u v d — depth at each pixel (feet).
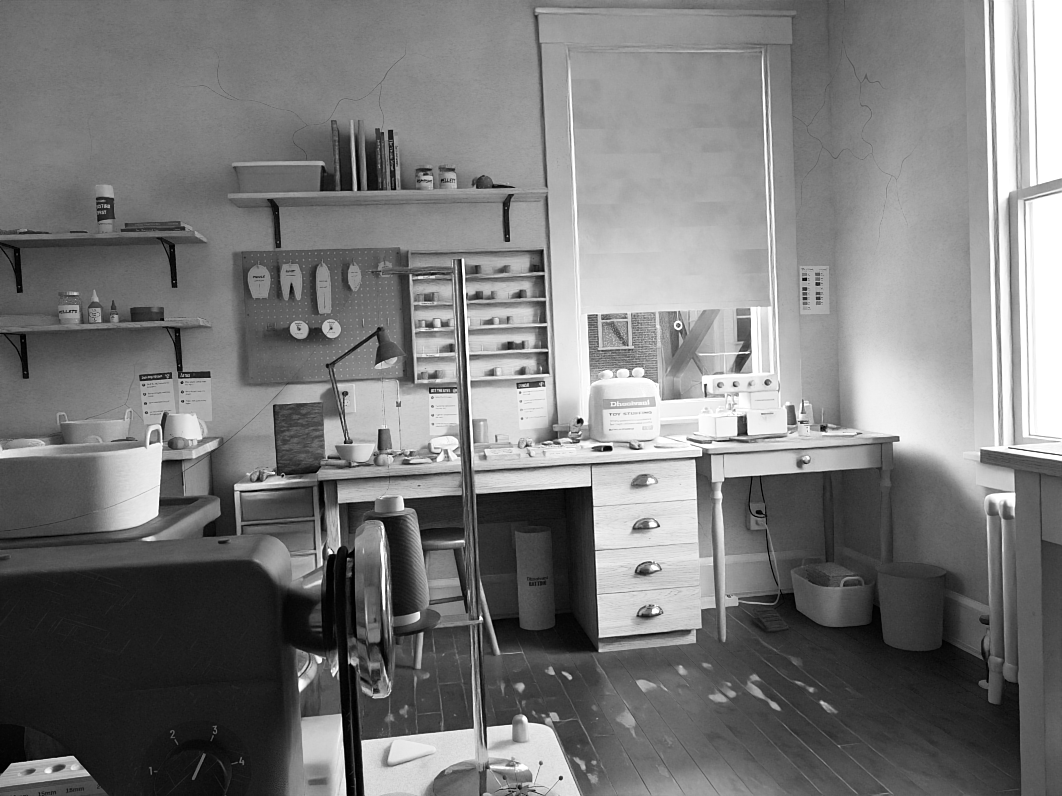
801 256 12.936
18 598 1.632
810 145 12.895
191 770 1.626
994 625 8.738
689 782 7.464
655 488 10.668
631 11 12.302
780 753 7.915
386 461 10.304
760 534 12.998
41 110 11.352
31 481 5.333
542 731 2.937
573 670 10.227
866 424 12.387
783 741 8.152
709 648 10.763
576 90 12.372
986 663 9.220
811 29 12.834
